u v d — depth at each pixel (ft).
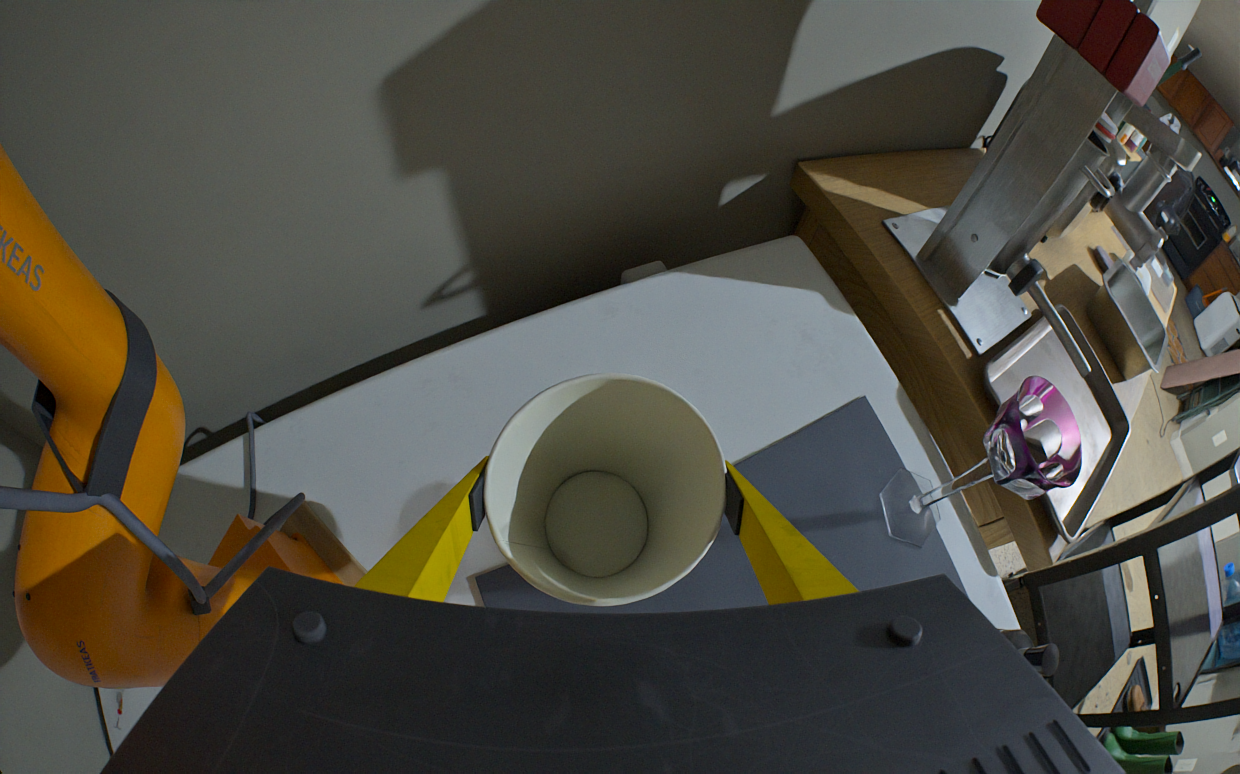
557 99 1.248
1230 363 3.951
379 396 1.331
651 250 2.109
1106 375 1.509
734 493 0.522
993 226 1.348
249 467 1.148
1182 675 1.344
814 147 1.937
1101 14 0.556
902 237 1.760
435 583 0.357
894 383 1.545
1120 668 3.221
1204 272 7.875
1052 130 0.955
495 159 1.331
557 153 1.427
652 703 0.166
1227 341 6.128
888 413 1.484
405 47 0.878
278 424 1.235
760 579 0.430
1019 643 0.806
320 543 1.059
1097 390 1.553
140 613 0.323
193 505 1.038
